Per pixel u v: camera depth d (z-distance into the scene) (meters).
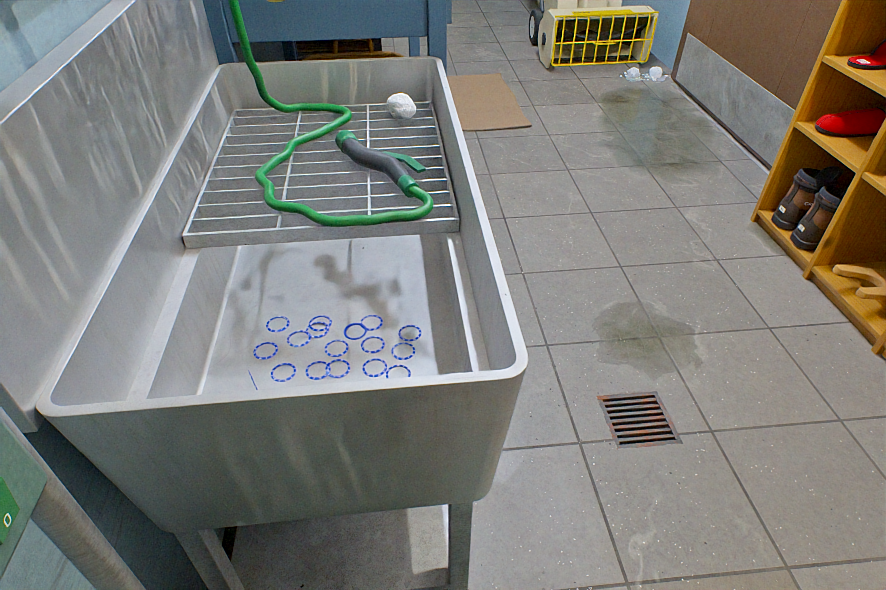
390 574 0.927
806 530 1.123
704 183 2.116
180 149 0.912
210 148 1.049
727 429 1.299
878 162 1.454
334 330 0.952
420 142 1.121
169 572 0.865
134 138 0.769
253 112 1.214
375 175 1.018
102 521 0.690
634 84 2.836
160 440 0.560
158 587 0.826
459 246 0.885
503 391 0.564
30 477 0.358
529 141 2.379
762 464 1.232
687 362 1.451
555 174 2.172
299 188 0.972
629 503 1.164
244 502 0.665
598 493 1.180
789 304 1.615
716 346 1.493
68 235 0.598
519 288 1.671
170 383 0.774
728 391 1.381
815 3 1.893
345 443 0.599
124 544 0.738
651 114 2.572
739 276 1.709
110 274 0.669
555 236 1.867
